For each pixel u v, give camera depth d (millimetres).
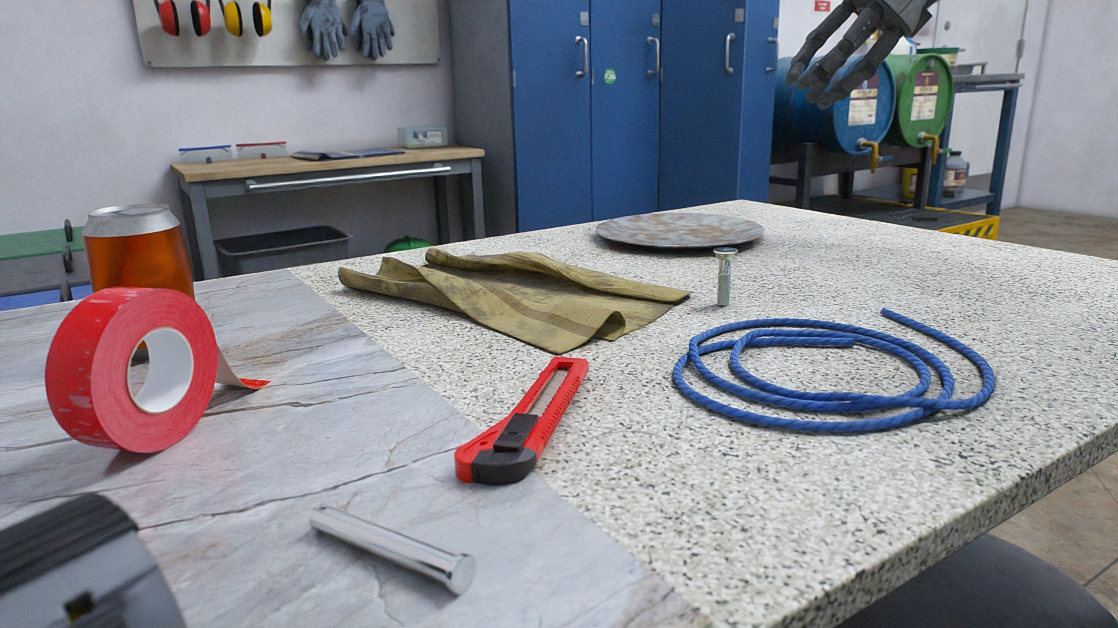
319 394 489
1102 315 603
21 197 2061
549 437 412
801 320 594
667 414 449
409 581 303
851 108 2894
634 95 2551
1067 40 4638
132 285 540
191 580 308
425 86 2613
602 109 2494
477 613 284
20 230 2078
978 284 698
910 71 3021
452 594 295
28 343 603
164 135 2214
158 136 2206
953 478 371
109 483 385
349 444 420
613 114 2523
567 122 2431
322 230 2472
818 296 675
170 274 562
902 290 686
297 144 2426
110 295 396
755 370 512
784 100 3014
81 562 202
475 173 2416
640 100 2570
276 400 481
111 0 2065
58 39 2022
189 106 2231
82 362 370
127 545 211
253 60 2276
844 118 2887
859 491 361
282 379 515
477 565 312
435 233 2770
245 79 2296
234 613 288
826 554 315
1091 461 415
